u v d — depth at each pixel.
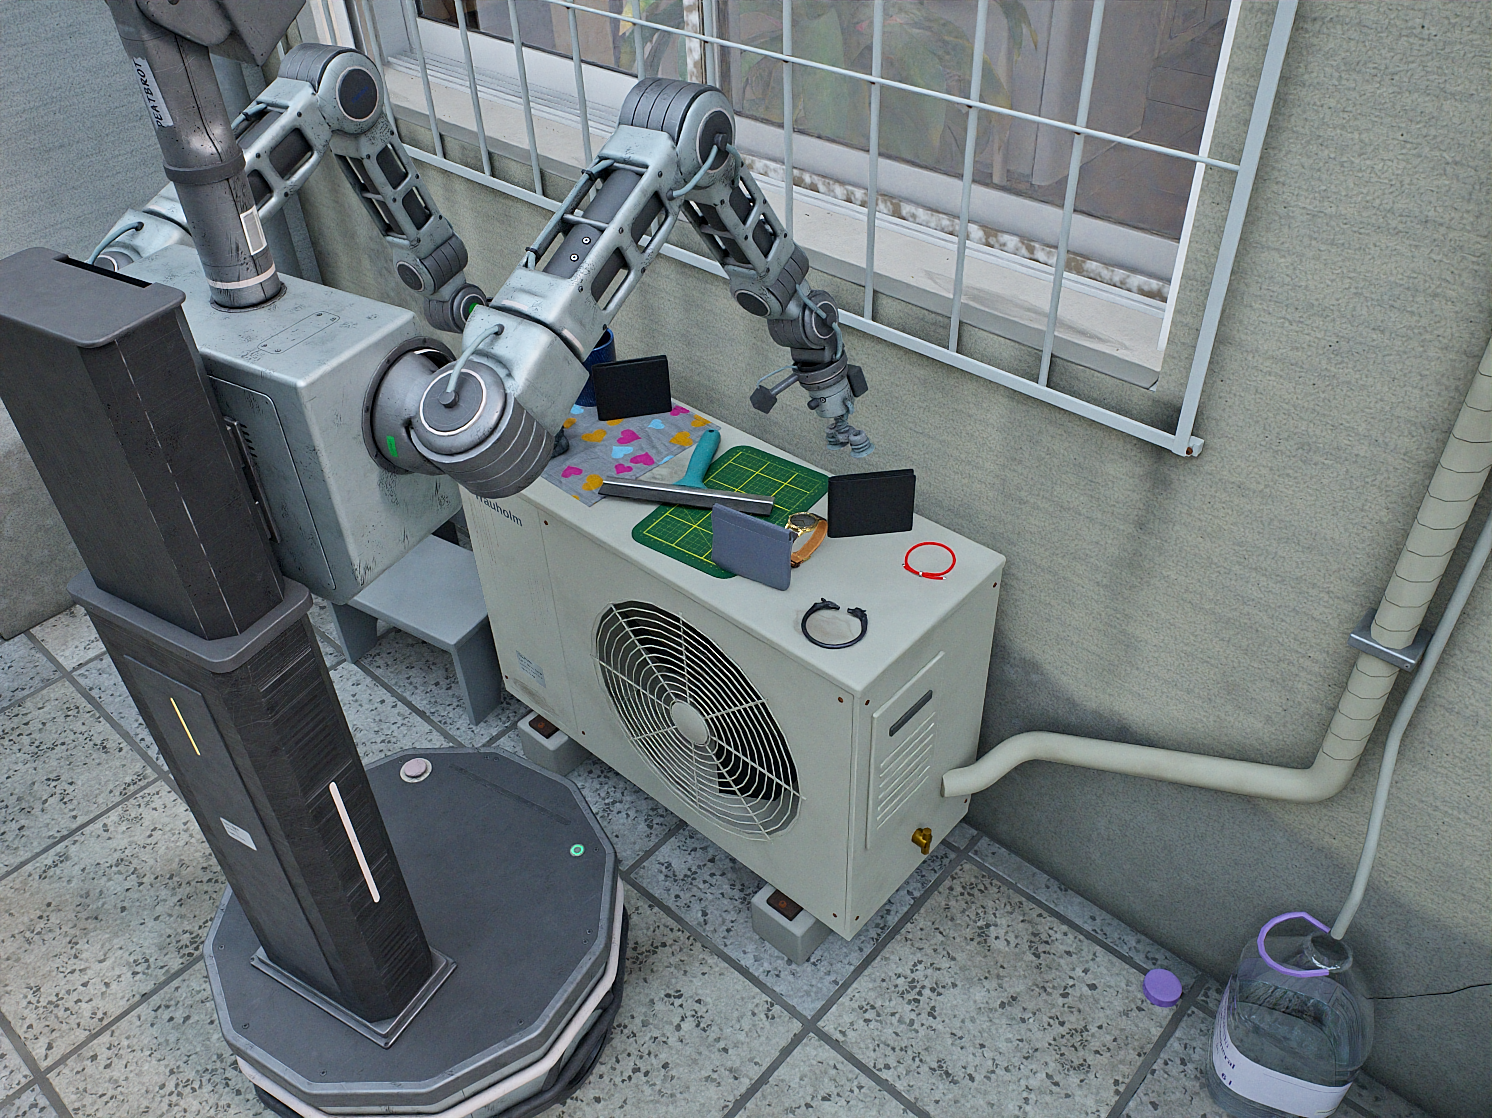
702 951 1.857
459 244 1.589
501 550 1.884
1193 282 1.257
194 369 0.967
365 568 1.120
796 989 1.804
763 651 1.508
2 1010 1.824
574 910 1.626
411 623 2.096
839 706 1.453
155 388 0.941
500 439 1.022
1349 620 1.332
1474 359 1.106
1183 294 1.271
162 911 1.950
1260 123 1.109
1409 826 1.417
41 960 1.888
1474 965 1.454
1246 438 1.306
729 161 1.186
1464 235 1.059
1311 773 1.423
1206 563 1.425
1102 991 1.784
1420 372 1.145
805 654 1.449
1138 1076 1.684
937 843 1.871
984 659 1.683
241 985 1.557
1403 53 1.021
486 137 2.034
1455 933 1.449
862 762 1.505
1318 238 1.147
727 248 1.320
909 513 1.604
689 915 1.910
